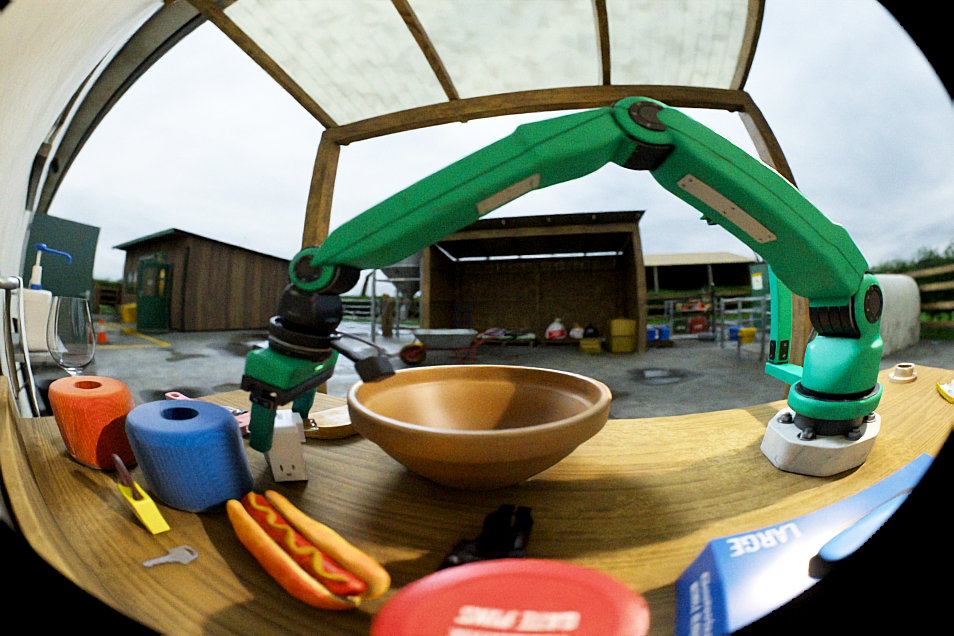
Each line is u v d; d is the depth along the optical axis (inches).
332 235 10.30
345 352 10.46
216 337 230.67
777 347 13.50
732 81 33.96
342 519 7.33
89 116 53.68
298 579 2.95
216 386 98.51
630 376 124.36
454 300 295.82
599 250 267.84
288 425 10.33
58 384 6.12
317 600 2.32
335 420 15.91
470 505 8.75
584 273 270.96
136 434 5.68
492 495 9.46
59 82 6.52
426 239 11.23
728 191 8.14
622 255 251.32
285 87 46.40
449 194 9.71
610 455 11.91
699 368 119.14
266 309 339.23
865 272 5.68
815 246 6.48
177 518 4.72
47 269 67.54
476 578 2.74
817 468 3.94
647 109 8.61
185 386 90.63
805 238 6.65
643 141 8.92
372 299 269.98
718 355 139.06
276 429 9.91
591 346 198.96
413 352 171.70
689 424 13.60
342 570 3.61
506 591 2.27
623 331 191.01
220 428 7.70
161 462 5.57
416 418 15.31
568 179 11.36
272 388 8.99
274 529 4.89
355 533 6.54
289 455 9.75
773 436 7.39
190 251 250.58
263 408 9.07
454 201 9.64
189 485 5.71
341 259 10.12
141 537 2.78
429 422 15.48
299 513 6.06
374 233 9.99
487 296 295.96
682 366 128.83
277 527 4.94
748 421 11.48
